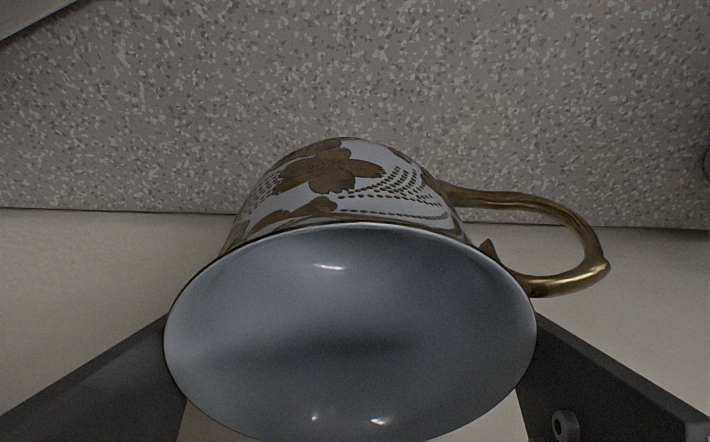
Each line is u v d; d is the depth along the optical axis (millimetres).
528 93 247
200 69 243
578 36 229
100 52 239
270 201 105
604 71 239
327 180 104
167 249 294
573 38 230
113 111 258
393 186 104
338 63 240
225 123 261
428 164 275
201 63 241
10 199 296
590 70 239
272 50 236
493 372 116
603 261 104
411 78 244
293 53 237
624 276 284
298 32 231
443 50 235
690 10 221
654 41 230
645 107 251
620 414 72
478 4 221
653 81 242
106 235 304
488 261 86
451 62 238
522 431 201
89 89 251
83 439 72
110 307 253
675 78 241
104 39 235
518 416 206
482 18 225
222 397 119
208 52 238
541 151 268
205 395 115
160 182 286
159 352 101
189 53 238
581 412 84
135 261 284
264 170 279
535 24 226
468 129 261
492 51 234
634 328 250
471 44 233
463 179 280
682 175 276
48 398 66
